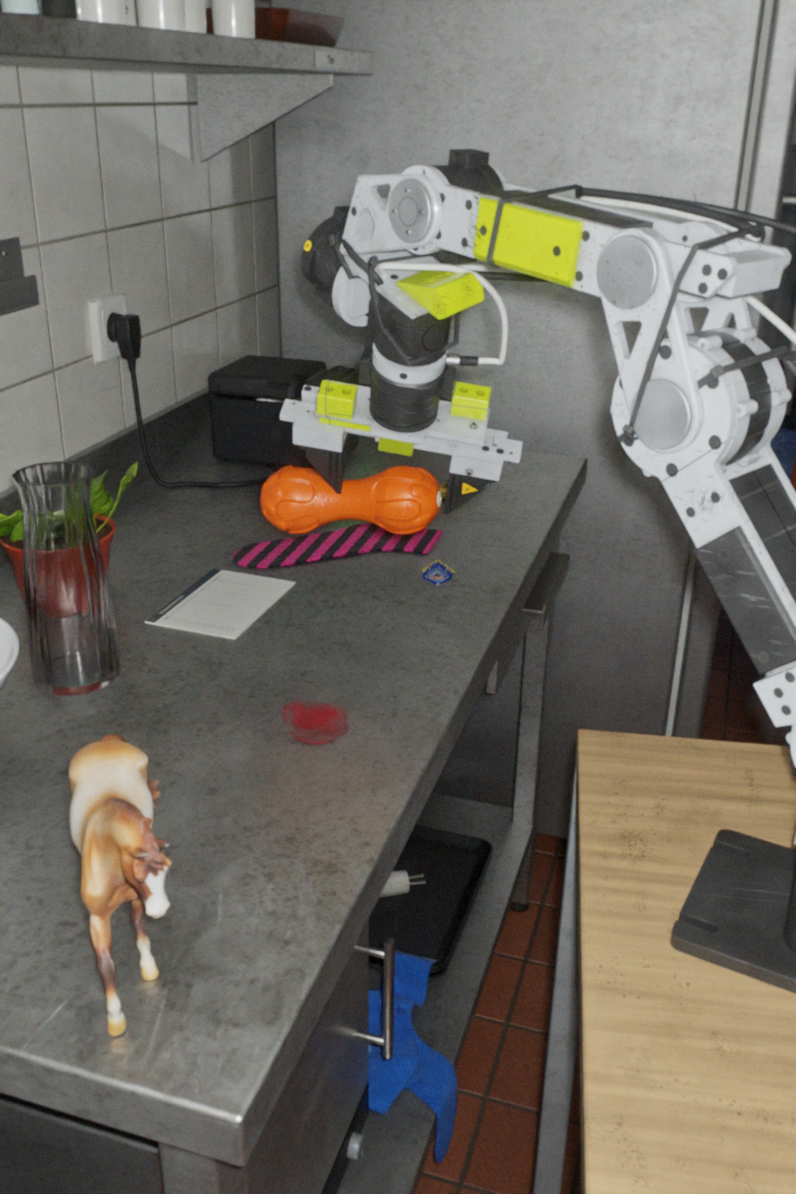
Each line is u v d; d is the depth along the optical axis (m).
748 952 0.665
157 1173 0.829
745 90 1.523
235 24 1.228
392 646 1.094
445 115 1.659
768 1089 0.585
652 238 0.611
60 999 0.665
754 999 0.643
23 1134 0.863
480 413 0.887
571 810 0.925
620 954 0.676
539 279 0.863
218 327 1.746
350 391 0.873
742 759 0.876
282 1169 1.041
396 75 1.657
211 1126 0.598
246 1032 0.644
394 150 1.703
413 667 1.054
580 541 1.872
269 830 0.820
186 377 1.667
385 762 0.905
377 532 1.364
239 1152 0.600
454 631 1.126
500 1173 1.510
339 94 1.694
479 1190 1.488
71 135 1.308
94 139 1.354
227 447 1.608
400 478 0.944
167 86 1.498
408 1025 1.489
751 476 0.648
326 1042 1.126
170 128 1.521
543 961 1.881
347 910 0.741
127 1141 0.826
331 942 0.713
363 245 0.784
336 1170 1.240
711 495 0.636
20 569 1.113
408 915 1.658
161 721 0.959
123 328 1.417
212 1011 0.658
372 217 0.769
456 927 1.623
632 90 1.567
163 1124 0.610
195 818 0.832
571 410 1.784
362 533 1.360
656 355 0.626
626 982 0.655
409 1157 1.307
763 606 0.626
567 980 1.000
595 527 1.853
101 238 1.398
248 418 1.578
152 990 0.673
